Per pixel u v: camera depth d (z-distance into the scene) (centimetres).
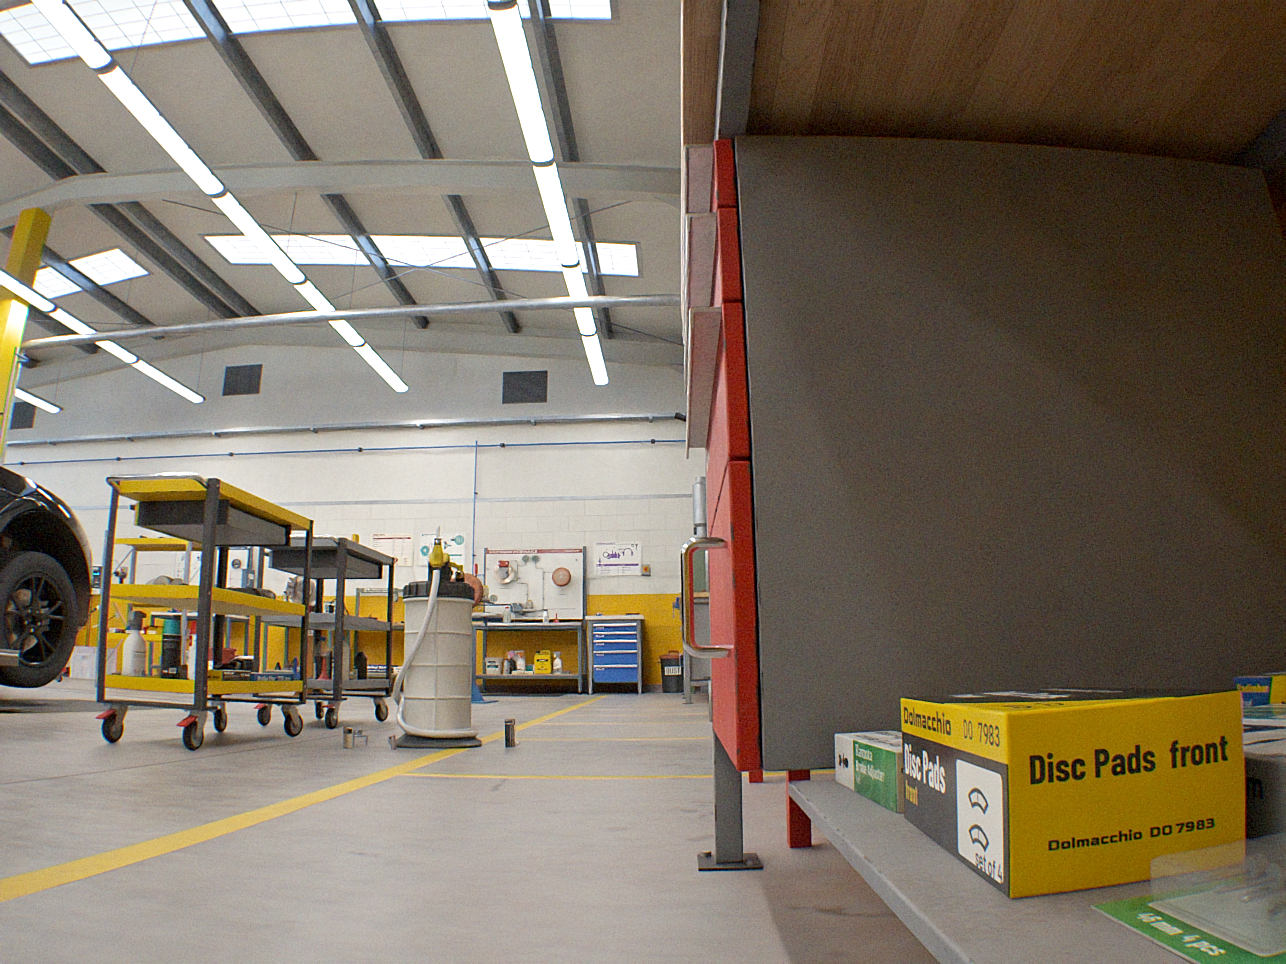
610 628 944.6
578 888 101.1
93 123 642.4
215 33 521.9
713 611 108.9
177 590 248.4
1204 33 65.0
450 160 684.8
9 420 680.4
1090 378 73.9
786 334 75.5
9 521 353.5
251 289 1015.4
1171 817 28.9
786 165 79.4
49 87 582.8
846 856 42.1
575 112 635.1
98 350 1108.3
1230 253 76.6
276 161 718.1
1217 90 73.0
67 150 666.1
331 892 93.9
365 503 1045.2
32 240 690.8
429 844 125.9
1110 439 72.5
